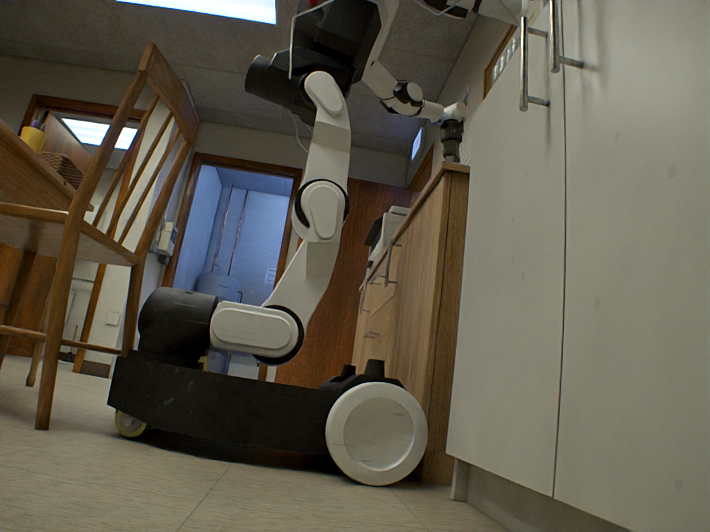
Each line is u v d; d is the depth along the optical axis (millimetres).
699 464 318
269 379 4012
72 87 3748
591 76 562
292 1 2911
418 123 4101
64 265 958
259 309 1132
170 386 957
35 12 3207
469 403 807
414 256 1402
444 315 1104
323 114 1296
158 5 3061
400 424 943
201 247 5494
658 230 407
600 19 554
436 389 1060
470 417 790
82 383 2329
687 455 330
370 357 1941
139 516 496
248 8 3017
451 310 1109
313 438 955
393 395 941
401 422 944
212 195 5608
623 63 495
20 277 1308
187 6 3048
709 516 300
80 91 3747
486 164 926
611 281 467
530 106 744
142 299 3749
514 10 1182
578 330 513
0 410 1007
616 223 473
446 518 701
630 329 425
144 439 1012
